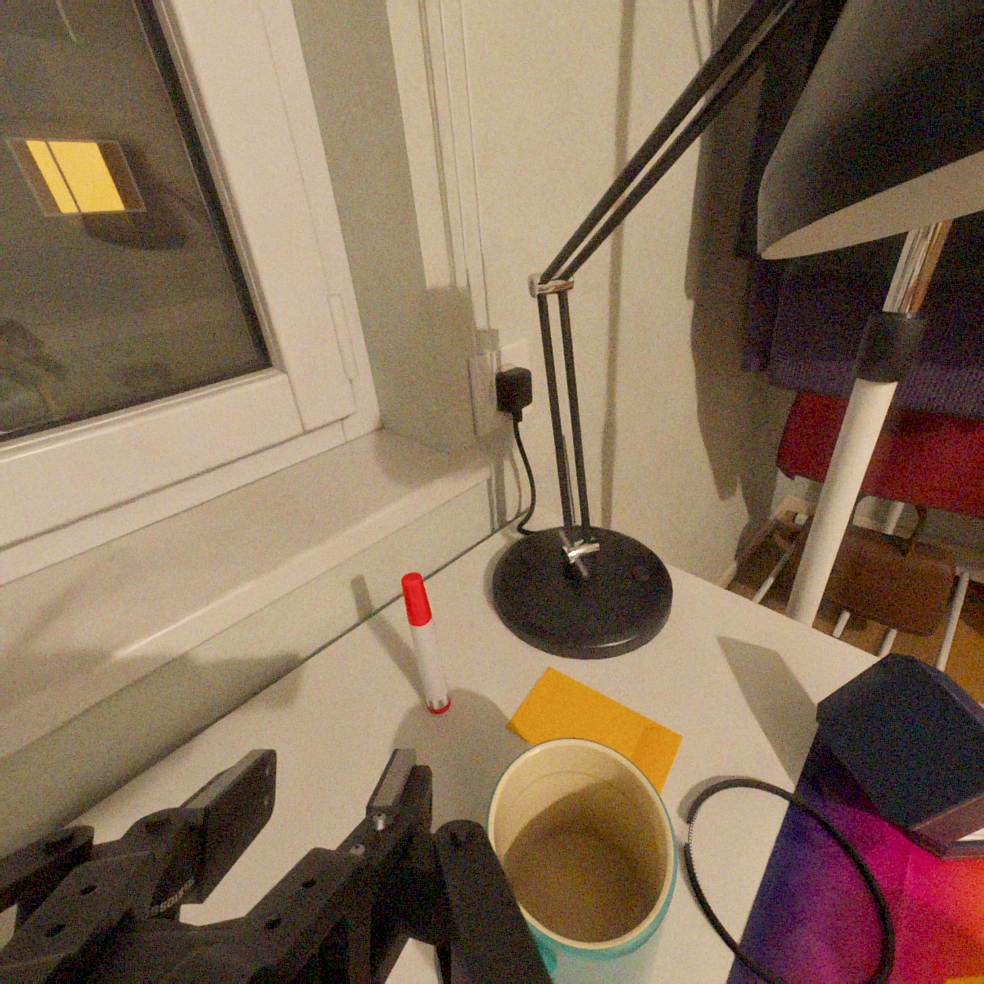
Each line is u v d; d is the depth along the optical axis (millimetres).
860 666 374
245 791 144
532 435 585
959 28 93
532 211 476
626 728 346
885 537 1109
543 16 418
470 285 411
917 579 1056
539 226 488
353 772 337
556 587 447
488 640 427
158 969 82
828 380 687
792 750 325
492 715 365
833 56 122
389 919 110
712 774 316
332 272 476
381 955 104
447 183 401
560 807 274
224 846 134
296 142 421
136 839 114
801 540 1200
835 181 114
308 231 428
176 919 118
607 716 355
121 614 335
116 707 343
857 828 286
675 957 246
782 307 695
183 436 408
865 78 108
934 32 97
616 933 249
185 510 450
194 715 386
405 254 419
